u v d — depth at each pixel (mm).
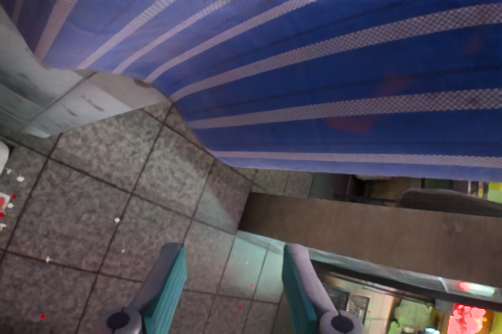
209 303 1285
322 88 125
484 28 75
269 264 1622
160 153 1065
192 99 195
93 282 893
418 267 852
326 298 125
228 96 170
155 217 1061
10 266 707
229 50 147
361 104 116
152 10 79
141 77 187
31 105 412
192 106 199
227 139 190
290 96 139
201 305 1249
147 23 94
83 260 866
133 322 99
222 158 213
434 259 832
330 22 107
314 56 121
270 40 129
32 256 753
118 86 252
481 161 95
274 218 1293
